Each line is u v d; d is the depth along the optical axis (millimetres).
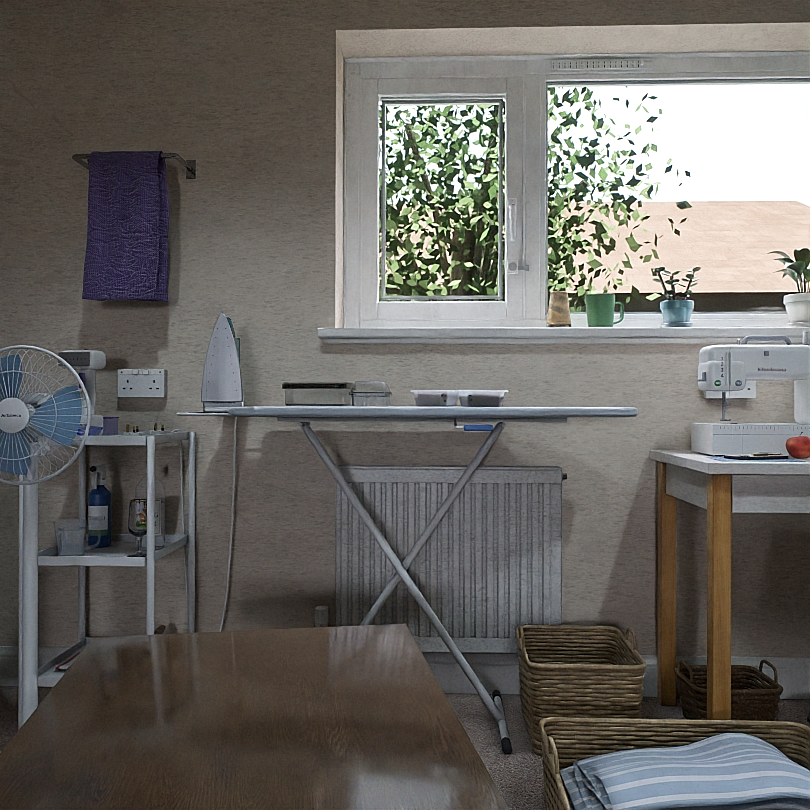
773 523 2373
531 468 2306
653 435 2387
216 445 2439
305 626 2428
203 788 900
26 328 2464
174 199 2446
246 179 2437
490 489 2308
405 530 2323
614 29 2418
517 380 2403
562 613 2397
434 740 1030
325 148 2428
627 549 2389
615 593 2391
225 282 2439
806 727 1737
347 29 2426
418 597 2147
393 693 1197
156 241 2291
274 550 2432
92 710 1128
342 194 2598
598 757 1710
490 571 2307
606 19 2395
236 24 2440
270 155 2435
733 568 2377
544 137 2626
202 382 2200
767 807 1385
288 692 1200
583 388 2396
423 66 2637
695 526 2382
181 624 2443
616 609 2390
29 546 1804
